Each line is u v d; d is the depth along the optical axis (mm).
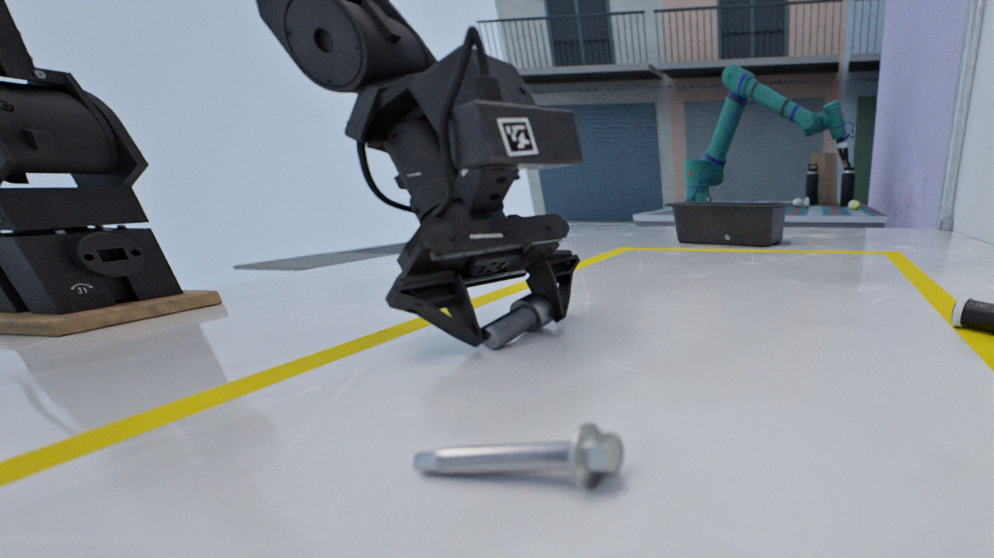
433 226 301
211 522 172
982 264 701
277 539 164
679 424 240
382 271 667
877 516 173
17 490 191
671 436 229
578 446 179
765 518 173
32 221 378
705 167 3000
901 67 2729
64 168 391
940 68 1737
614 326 405
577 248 894
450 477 198
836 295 513
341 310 461
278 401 268
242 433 233
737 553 156
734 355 336
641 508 178
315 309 465
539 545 160
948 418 245
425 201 330
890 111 3123
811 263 717
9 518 174
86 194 406
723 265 703
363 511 177
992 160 940
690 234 950
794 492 187
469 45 262
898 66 2856
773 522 171
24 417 251
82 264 398
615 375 302
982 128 1006
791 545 160
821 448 218
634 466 205
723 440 225
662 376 300
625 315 439
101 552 158
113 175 422
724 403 263
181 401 268
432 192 329
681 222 946
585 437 184
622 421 244
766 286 559
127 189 431
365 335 384
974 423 240
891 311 448
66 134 380
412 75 336
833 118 2693
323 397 273
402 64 331
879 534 165
